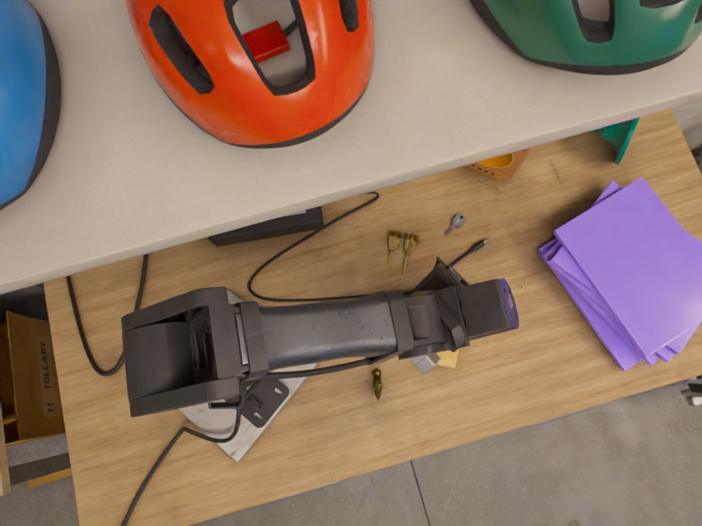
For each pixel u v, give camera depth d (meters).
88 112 0.385
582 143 0.899
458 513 1.605
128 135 0.380
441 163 0.368
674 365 0.814
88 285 0.872
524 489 1.614
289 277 0.864
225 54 0.304
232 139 0.355
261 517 1.621
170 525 0.787
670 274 0.781
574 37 0.338
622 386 0.810
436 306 0.543
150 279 0.871
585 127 0.378
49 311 0.865
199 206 0.366
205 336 0.440
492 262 0.859
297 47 0.391
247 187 0.368
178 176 0.371
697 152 1.767
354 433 0.807
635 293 0.776
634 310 0.771
